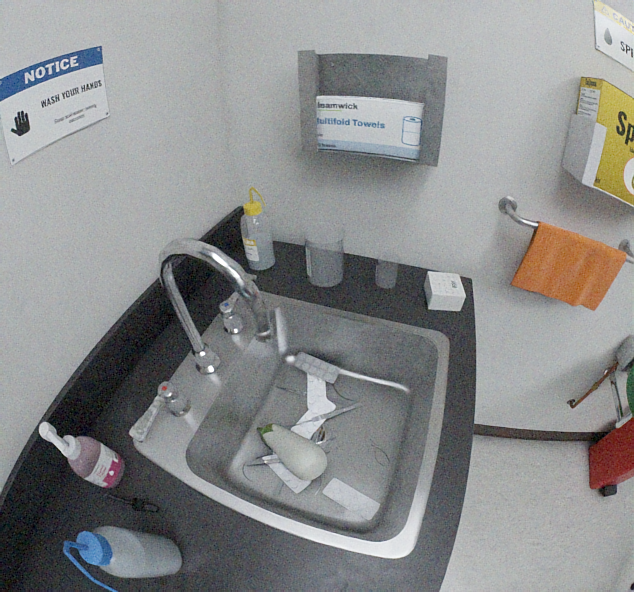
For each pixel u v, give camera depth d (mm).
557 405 865
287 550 259
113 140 356
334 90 509
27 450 214
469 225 601
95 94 280
